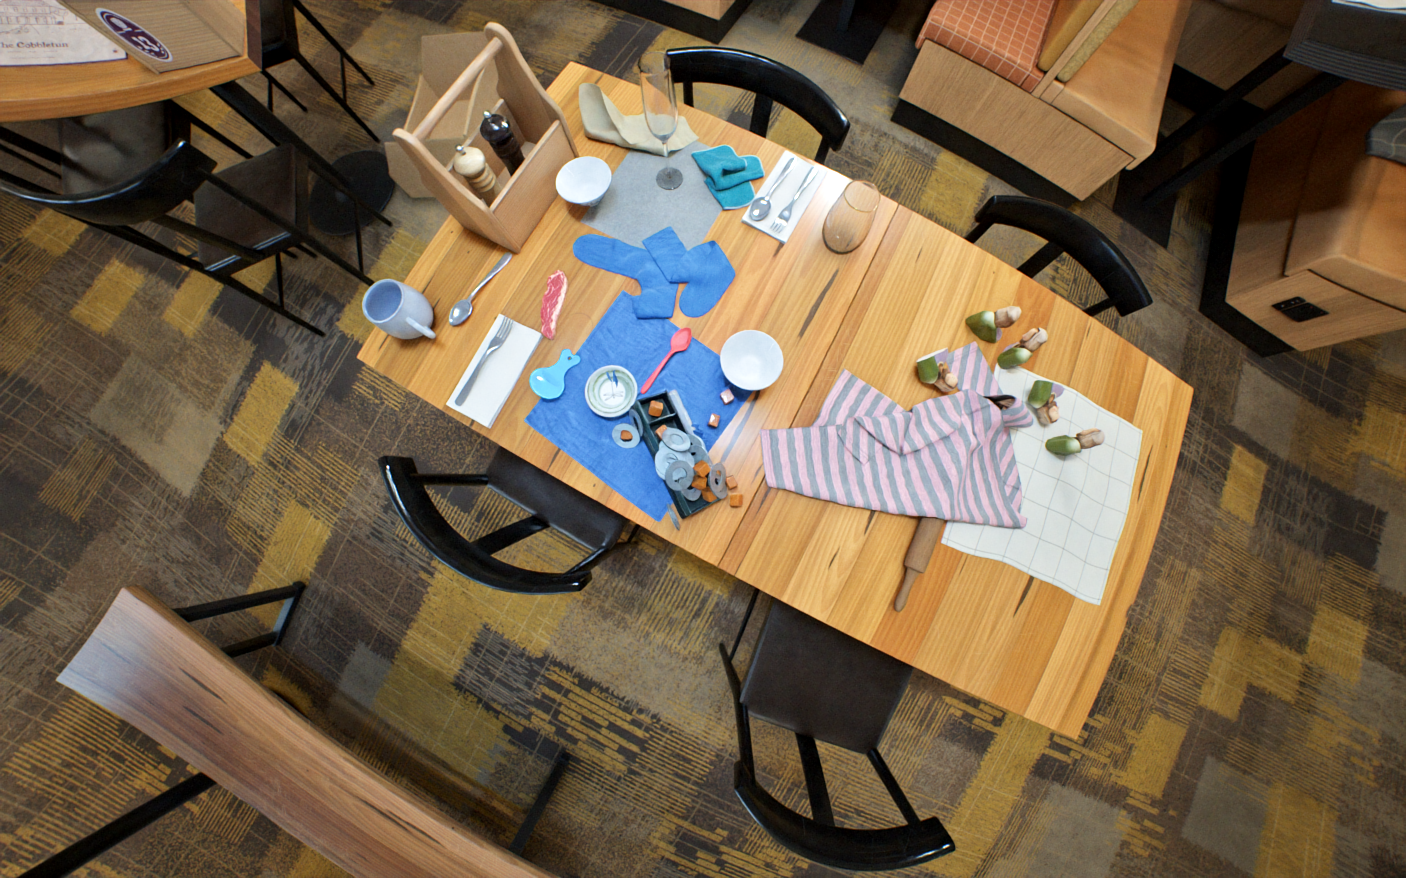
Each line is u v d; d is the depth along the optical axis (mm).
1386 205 1074
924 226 680
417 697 1232
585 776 1210
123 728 1177
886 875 1167
